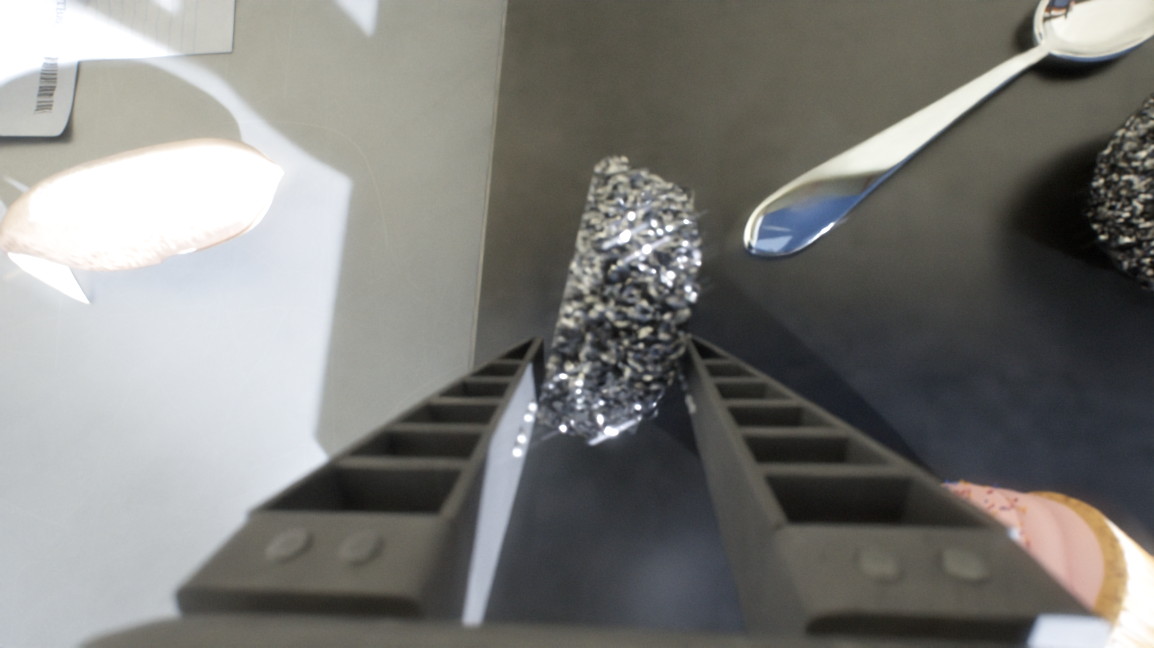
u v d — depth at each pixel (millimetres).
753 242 181
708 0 204
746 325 180
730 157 191
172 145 209
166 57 264
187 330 240
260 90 261
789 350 176
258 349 238
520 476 184
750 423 95
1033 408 161
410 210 250
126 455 231
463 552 66
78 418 233
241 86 261
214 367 237
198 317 241
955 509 64
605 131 202
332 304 242
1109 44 173
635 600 170
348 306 242
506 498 93
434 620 56
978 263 171
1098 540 112
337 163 254
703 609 166
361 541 58
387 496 78
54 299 243
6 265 246
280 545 58
